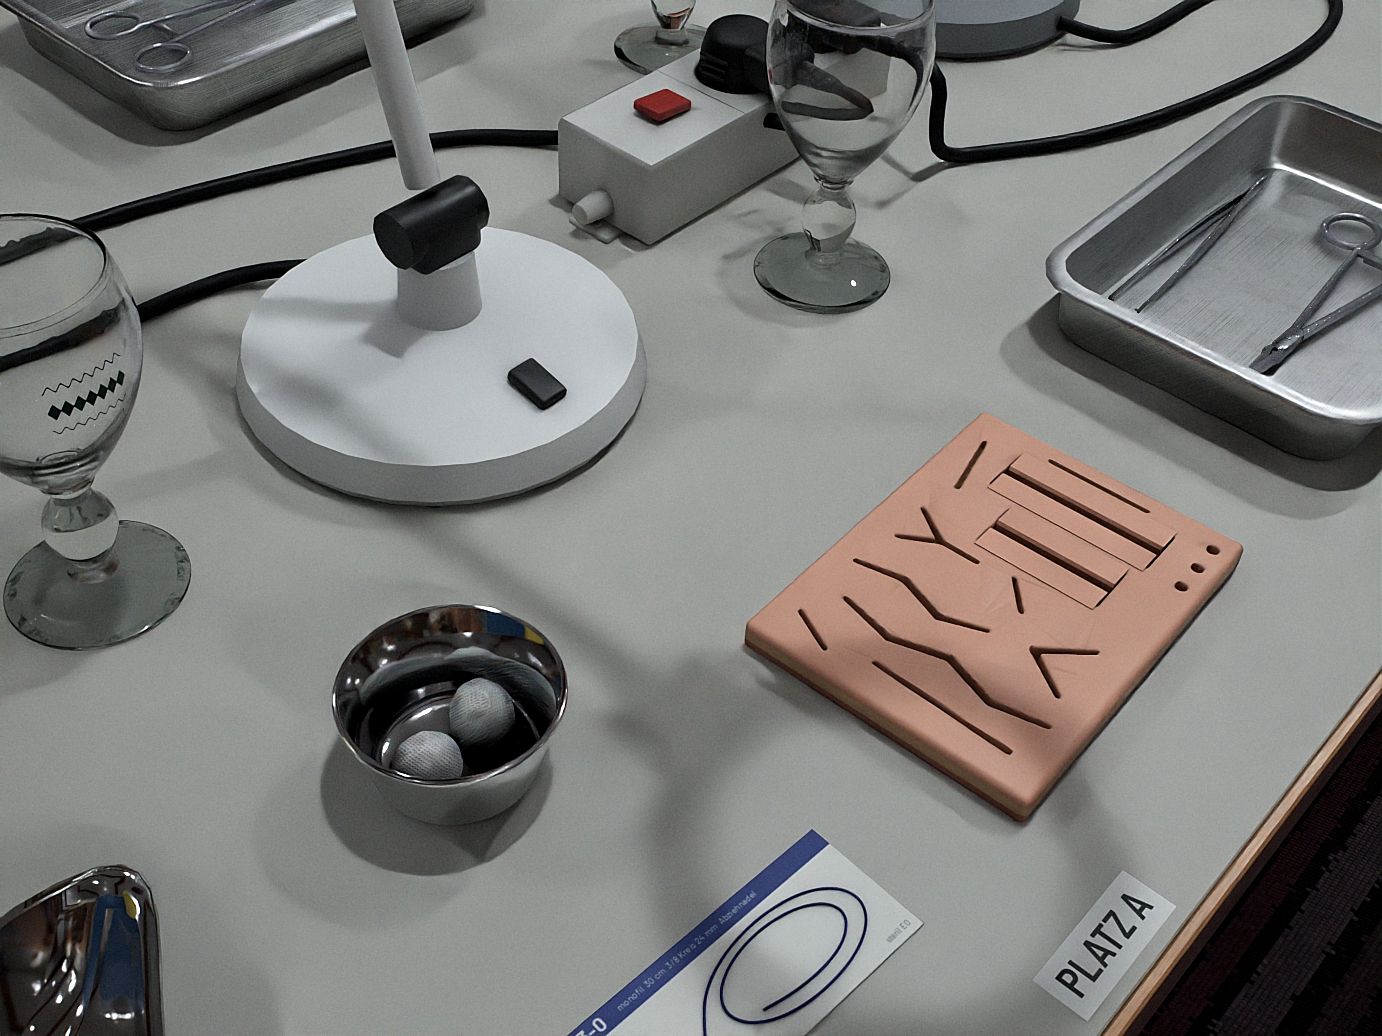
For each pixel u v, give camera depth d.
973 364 0.648
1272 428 0.611
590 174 0.696
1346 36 0.873
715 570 0.556
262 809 0.475
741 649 0.530
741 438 0.607
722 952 0.446
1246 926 1.320
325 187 0.718
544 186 0.728
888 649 0.517
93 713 0.498
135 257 0.673
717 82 0.716
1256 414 0.613
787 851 0.471
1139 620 0.532
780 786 0.490
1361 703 0.526
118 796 0.476
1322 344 0.667
